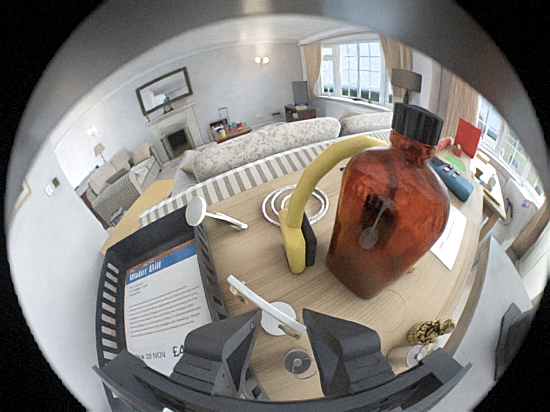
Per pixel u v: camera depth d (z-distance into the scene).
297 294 0.197
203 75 2.324
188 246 0.266
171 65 1.807
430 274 0.168
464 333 0.081
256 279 0.219
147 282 0.212
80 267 0.547
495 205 0.253
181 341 0.145
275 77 3.026
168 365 0.114
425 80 0.822
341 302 0.179
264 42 2.265
